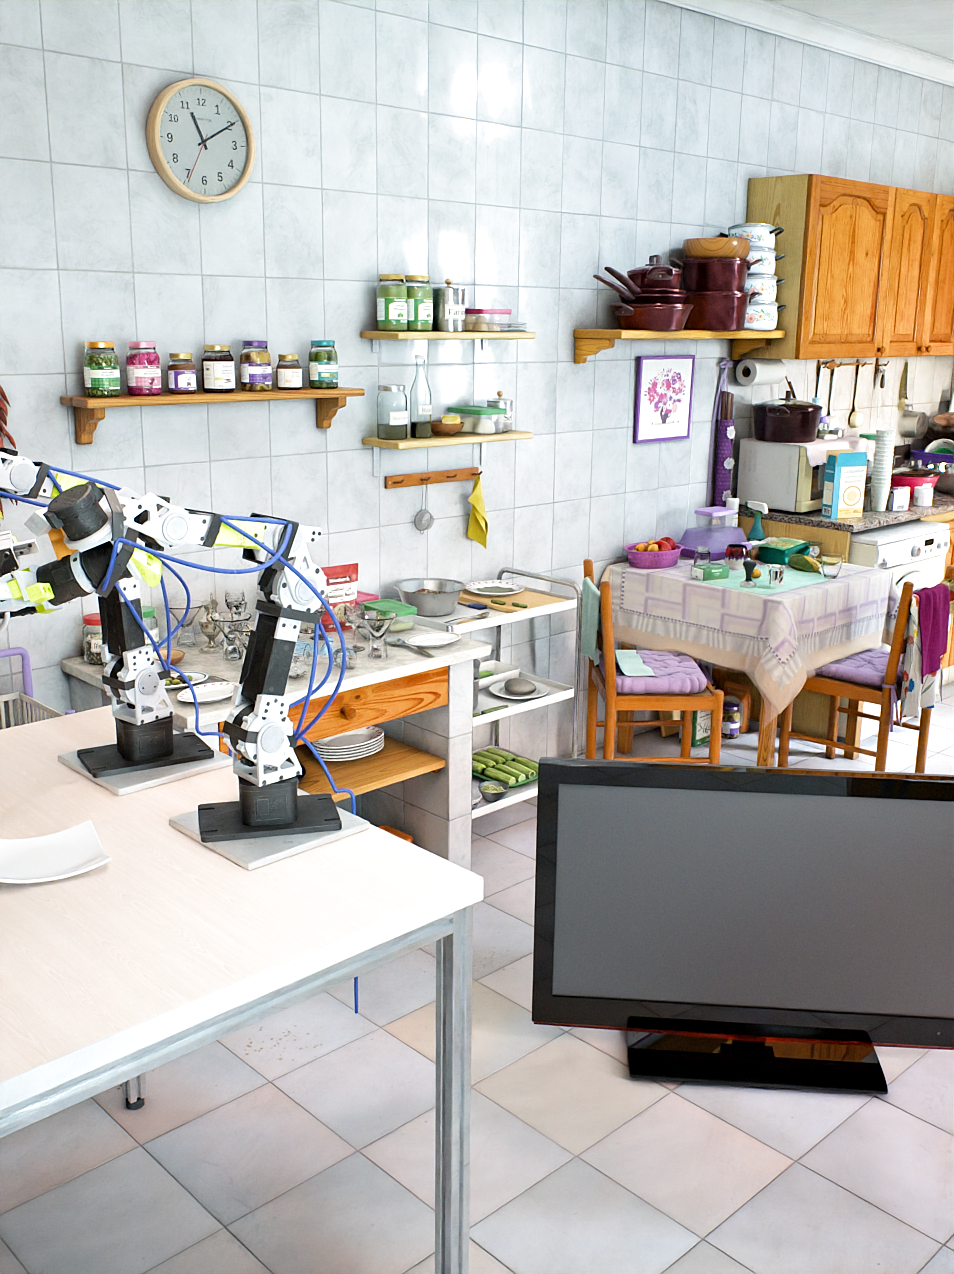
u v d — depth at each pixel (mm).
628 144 4352
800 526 4924
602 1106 2673
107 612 2058
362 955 1609
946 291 5564
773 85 4869
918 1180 2457
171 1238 2276
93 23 2964
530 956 3294
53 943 1540
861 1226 2330
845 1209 2374
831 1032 2815
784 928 2769
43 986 1442
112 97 3030
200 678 3020
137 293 3172
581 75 4127
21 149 2902
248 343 3320
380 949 1633
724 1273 2211
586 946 2823
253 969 1486
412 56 3632
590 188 4258
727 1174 2466
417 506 3978
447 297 3734
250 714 1815
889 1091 2739
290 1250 2250
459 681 3424
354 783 3279
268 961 1504
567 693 4034
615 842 2754
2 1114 1283
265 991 1491
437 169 3776
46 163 2949
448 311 3744
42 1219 2319
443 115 3755
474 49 3789
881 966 2771
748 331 4681
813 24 4898
